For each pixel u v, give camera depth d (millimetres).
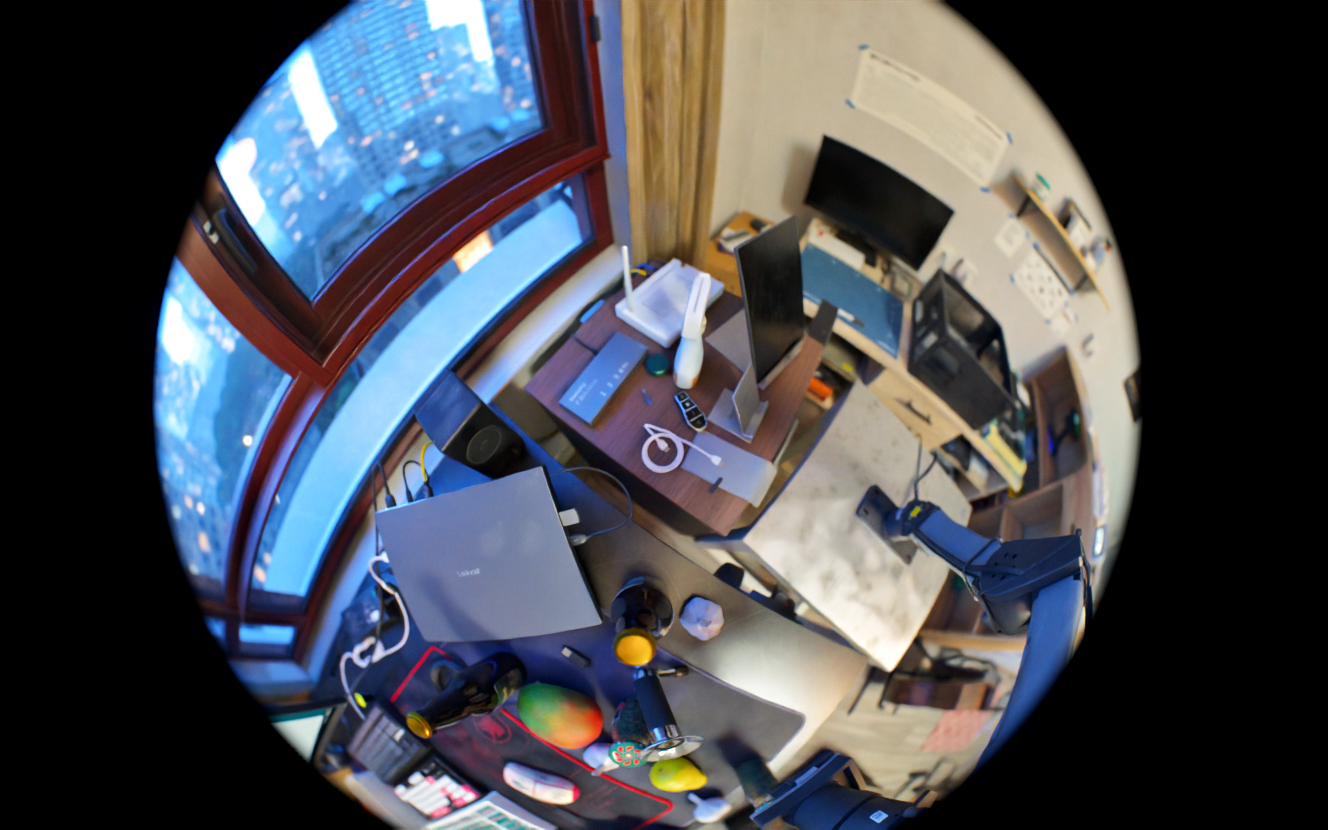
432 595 310
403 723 200
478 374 676
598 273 804
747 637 336
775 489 1138
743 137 896
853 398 558
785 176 1020
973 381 535
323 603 381
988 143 266
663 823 148
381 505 531
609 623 352
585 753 229
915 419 798
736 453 498
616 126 507
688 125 518
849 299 836
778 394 543
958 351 531
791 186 1042
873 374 846
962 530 217
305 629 292
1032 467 596
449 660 298
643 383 560
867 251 951
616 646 167
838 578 410
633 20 222
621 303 603
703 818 134
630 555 399
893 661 309
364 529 500
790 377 558
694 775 193
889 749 425
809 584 413
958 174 467
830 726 620
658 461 498
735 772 212
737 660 321
